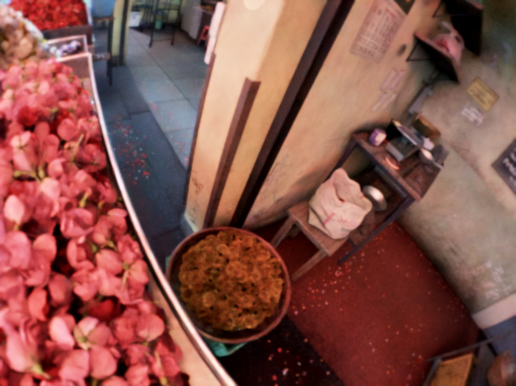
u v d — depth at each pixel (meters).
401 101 1.395
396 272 1.726
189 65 3.094
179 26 4.684
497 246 1.409
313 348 1.128
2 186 0.134
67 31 0.838
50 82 0.284
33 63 0.287
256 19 0.478
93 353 0.123
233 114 0.653
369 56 0.758
